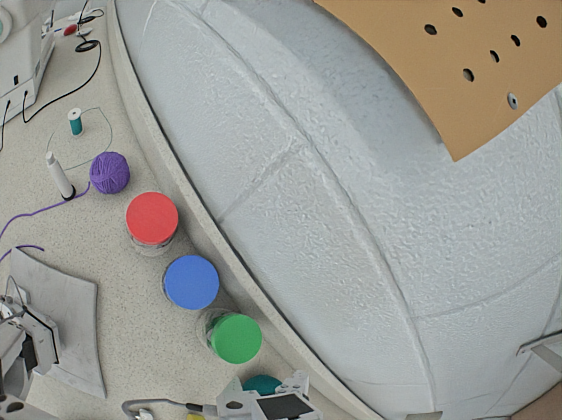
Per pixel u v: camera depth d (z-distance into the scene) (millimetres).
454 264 95
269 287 266
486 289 75
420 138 88
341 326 201
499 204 61
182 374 190
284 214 185
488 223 70
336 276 174
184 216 262
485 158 62
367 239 142
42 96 155
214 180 241
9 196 90
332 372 283
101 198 226
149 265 238
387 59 60
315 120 127
